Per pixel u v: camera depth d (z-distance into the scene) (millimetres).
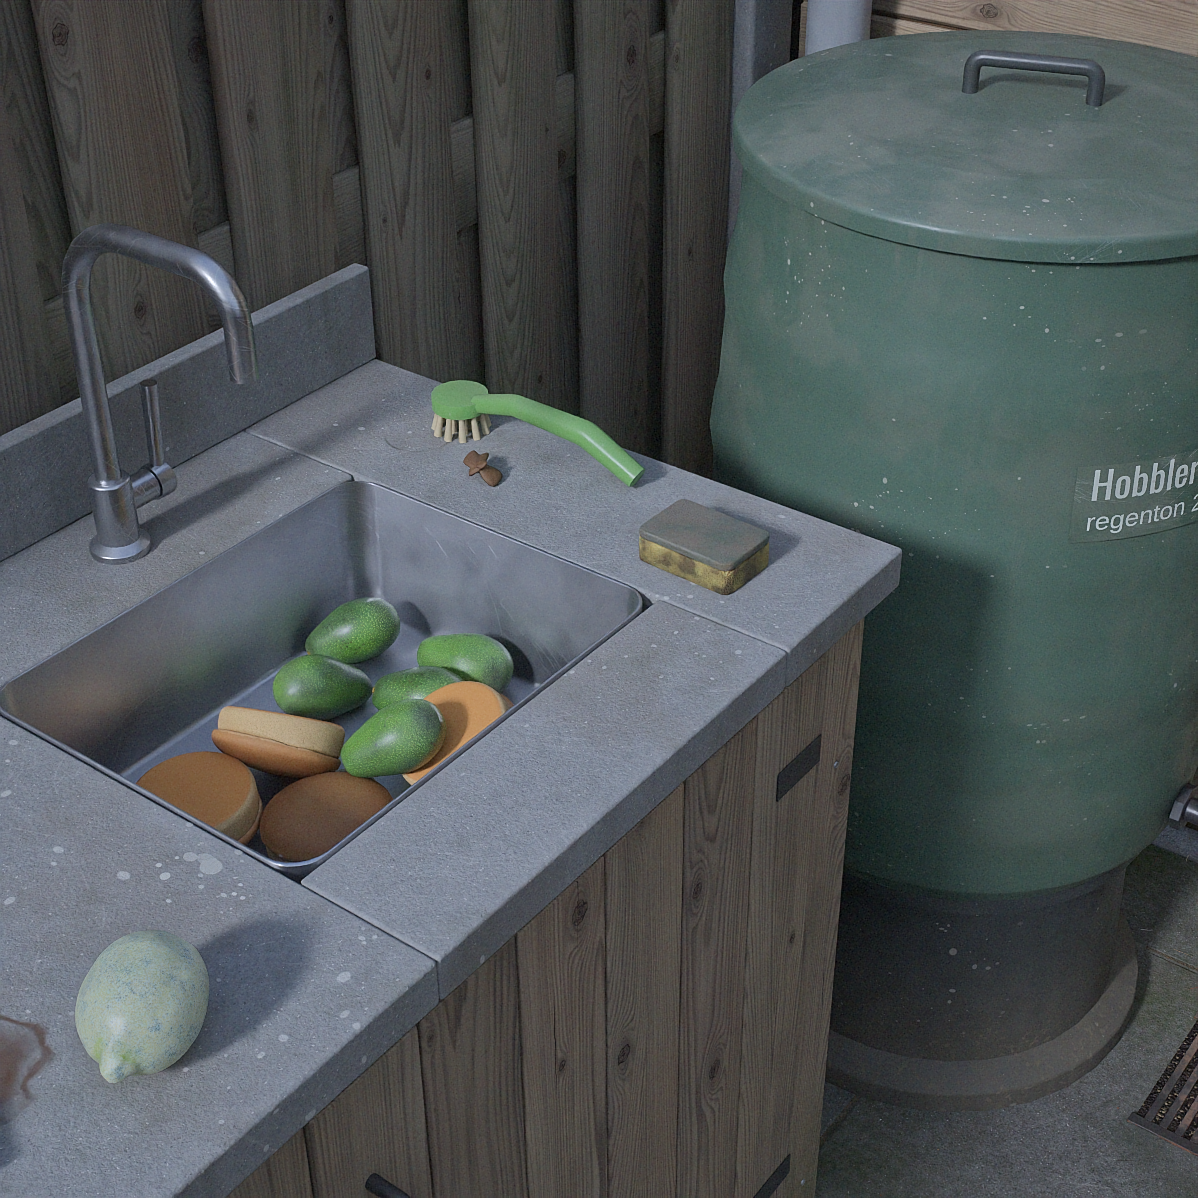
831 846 1766
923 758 1941
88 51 1581
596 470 1711
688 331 2529
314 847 1444
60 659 1483
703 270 2508
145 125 1657
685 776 1403
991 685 1867
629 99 2239
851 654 1649
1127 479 1742
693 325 2535
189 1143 1079
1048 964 2209
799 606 1526
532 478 1700
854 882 2135
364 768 1495
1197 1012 2384
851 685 1673
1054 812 1973
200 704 1637
